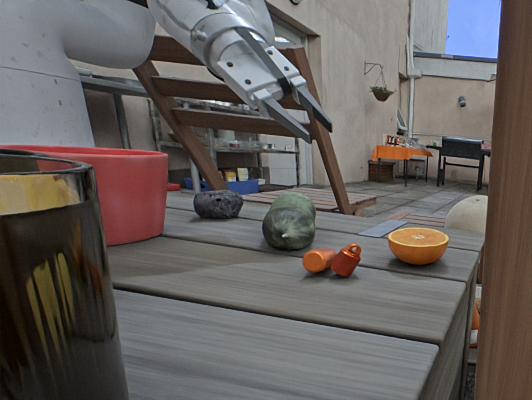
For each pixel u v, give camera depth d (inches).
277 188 110.82
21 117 13.02
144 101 82.89
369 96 201.36
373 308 9.16
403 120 266.79
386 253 14.05
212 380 5.89
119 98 75.47
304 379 6.17
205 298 8.73
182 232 13.82
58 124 13.87
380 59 209.55
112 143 77.51
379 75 211.09
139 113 82.15
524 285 3.12
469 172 276.53
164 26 12.84
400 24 233.38
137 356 6.28
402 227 19.05
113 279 9.16
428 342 8.07
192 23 12.34
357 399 5.83
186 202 19.27
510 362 3.73
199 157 32.20
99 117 74.51
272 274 10.65
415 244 12.05
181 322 7.52
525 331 3.43
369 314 8.81
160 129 85.40
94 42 14.98
